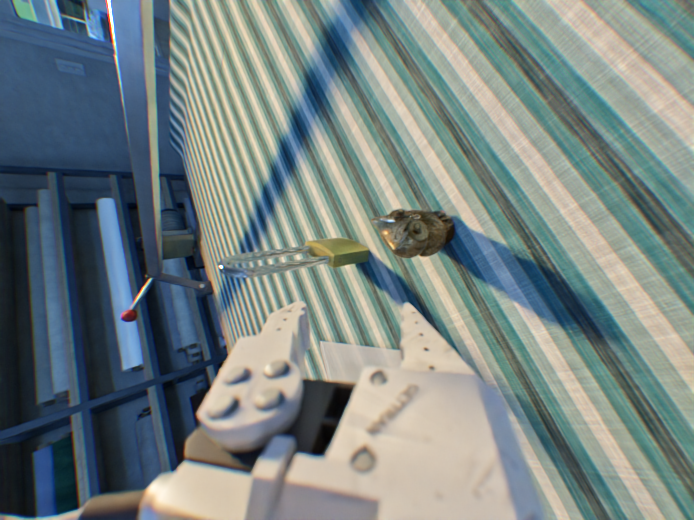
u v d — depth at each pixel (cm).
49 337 154.3
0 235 179.1
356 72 24.4
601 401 14.3
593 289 13.9
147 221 59.0
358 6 23.1
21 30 140.6
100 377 187.0
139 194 52.1
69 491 132.1
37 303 168.2
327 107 28.4
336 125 27.7
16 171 180.0
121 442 177.9
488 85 16.2
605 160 12.8
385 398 5.8
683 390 12.0
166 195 224.9
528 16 14.2
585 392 14.8
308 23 28.8
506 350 17.7
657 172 11.6
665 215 11.6
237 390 6.0
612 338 13.6
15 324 176.2
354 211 27.5
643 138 11.8
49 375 157.1
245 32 40.9
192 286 84.8
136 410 188.6
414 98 20.2
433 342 8.9
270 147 40.3
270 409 5.4
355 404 5.8
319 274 34.8
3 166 176.8
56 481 132.3
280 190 39.8
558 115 13.9
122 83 35.2
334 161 28.9
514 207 16.1
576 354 14.8
